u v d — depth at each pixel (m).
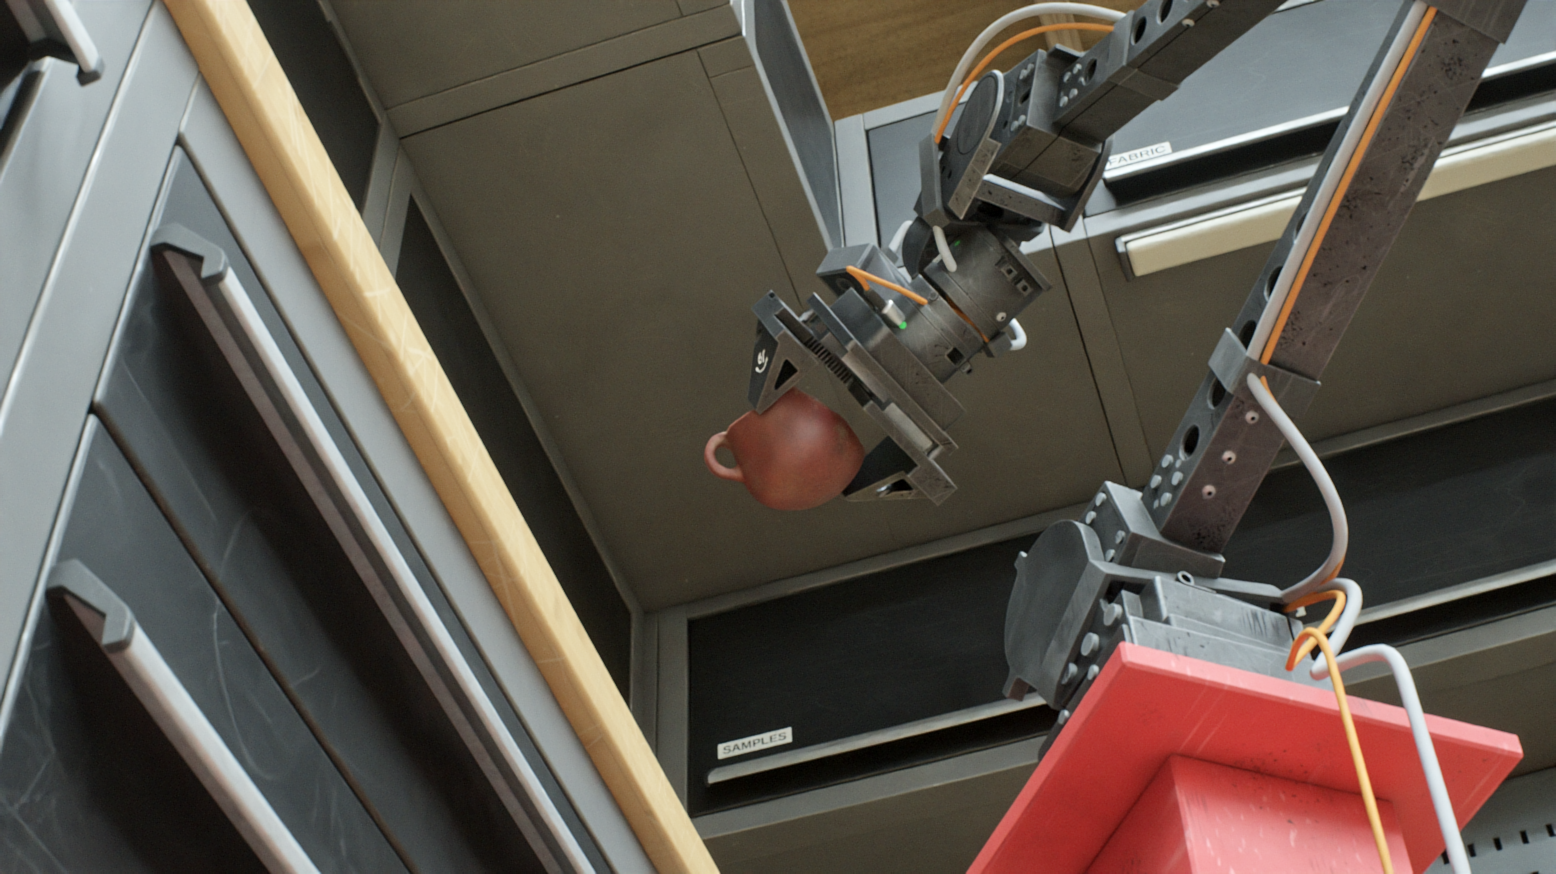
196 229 0.717
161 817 0.591
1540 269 2.130
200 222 0.721
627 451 2.259
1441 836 0.870
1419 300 2.153
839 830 2.137
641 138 2.019
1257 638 0.927
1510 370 2.212
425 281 1.982
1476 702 2.046
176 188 0.709
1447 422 2.223
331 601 0.747
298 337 0.778
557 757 0.933
